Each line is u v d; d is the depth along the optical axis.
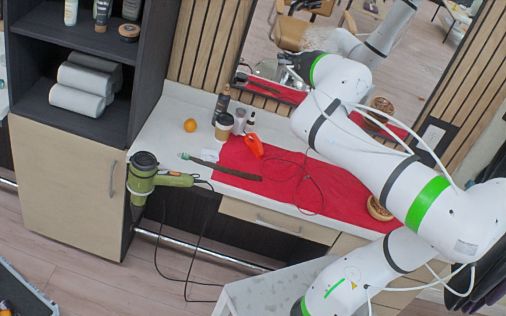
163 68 1.586
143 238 2.171
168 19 1.390
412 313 2.265
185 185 1.401
